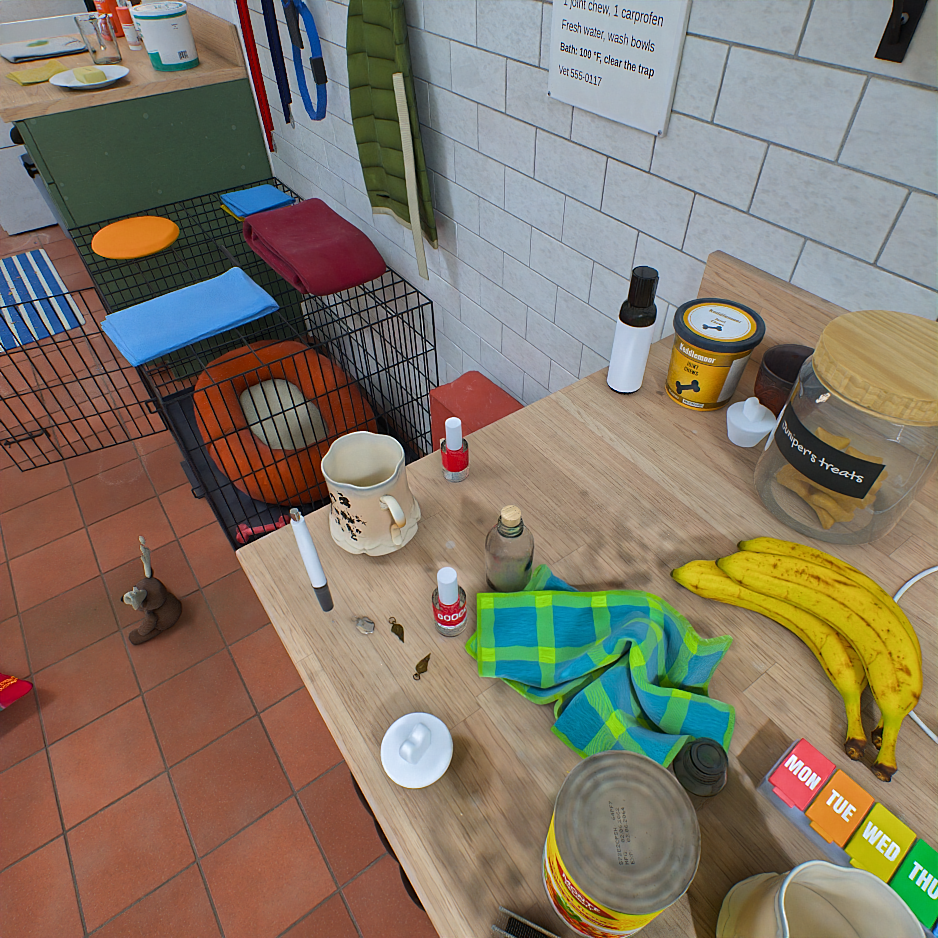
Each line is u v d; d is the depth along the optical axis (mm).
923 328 498
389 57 1070
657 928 367
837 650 456
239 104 1823
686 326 643
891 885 358
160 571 1652
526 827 405
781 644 492
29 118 1570
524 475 626
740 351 621
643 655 426
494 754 437
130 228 1595
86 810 1248
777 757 433
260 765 1302
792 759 407
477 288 1253
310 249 1394
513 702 463
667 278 834
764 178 664
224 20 1735
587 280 968
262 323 2285
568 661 470
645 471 627
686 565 517
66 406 2143
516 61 893
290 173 1861
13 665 1471
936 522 575
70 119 1616
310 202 1527
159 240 1557
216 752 1322
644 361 680
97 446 1999
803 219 648
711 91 671
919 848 371
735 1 611
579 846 310
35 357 2351
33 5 2633
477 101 1001
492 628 493
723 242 739
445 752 409
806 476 526
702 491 607
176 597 1595
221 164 1889
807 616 474
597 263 936
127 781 1285
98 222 1698
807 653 486
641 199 813
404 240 1433
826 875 315
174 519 1778
